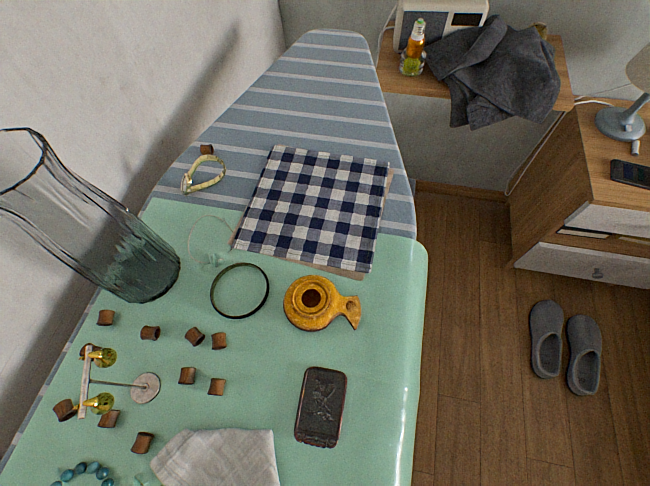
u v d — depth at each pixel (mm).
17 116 328
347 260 402
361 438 316
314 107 535
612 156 870
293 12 950
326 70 578
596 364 1097
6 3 304
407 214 435
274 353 355
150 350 362
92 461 315
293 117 526
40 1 331
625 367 1142
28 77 332
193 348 361
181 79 568
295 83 565
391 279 390
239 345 361
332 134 506
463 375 1146
